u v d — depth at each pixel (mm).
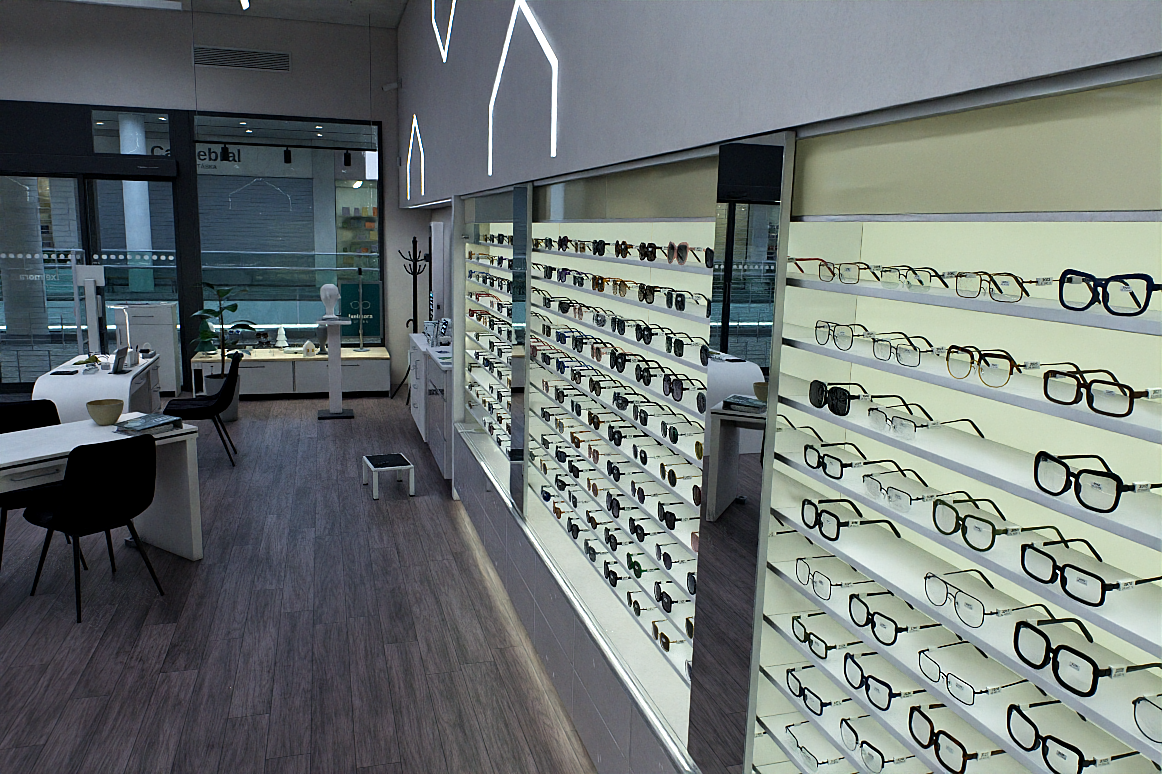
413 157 8266
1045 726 1246
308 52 9374
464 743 3159
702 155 2050
